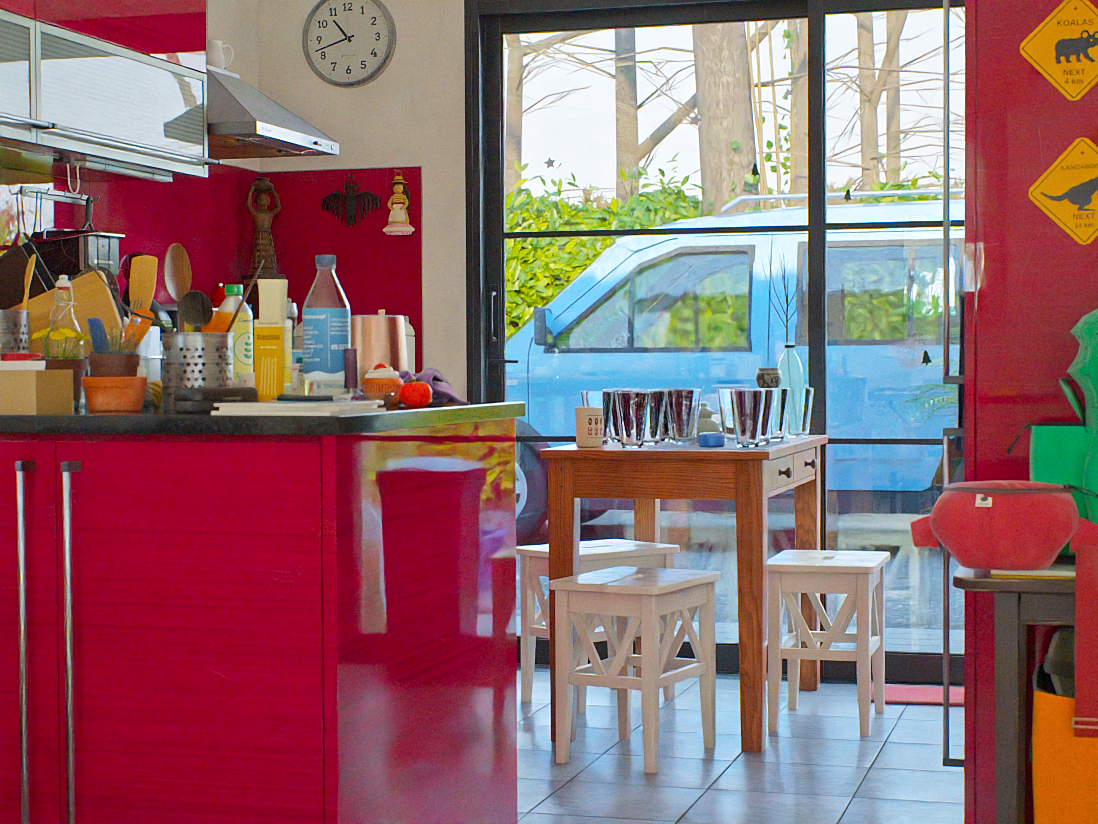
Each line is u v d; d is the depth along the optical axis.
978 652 3.484
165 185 5.853
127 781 3.082
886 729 5.252
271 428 2.969
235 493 3.016
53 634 3.111
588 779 4.645
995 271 3.457
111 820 3.092
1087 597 3.007
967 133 3.463
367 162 6.407
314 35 6.419
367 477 3.095
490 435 3.709
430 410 3.336
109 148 4.799
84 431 3.057
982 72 3.453
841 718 5.418
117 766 3.086
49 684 3.115
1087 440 3.115
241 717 3.024
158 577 3.056
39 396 3.117
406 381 3.626
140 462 3.059
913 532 3.151
